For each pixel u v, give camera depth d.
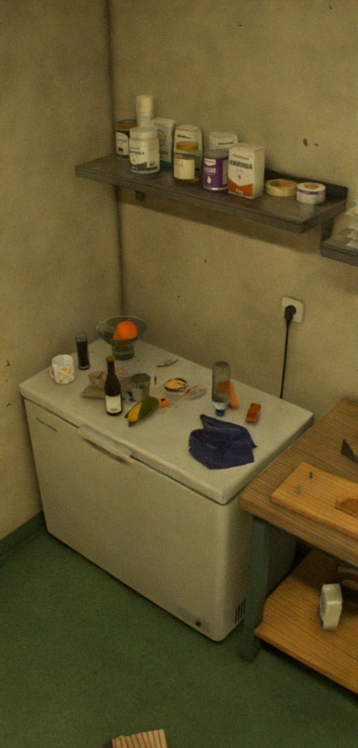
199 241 2.673
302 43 2.025
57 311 2.821
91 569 3.009
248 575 2.340
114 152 2.745
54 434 2.706
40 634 2.715
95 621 2.771
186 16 2.242
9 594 2.889
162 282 2.904
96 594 2.891
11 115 2.304
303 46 2.028
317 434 2.363
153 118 2.452
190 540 2.420
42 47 2.288
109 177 2.429
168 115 2.492
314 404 2.655
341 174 2.153
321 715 2.373
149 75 2.462
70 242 2.741
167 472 2.321
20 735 2.326
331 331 2.455
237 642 2.670
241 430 2.419
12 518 3.039
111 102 2.632
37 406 2.698
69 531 3.000
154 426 2.471
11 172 2.397
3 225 2.456
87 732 2.342
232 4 2.111
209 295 2.764
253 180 2.126
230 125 2.340
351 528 1.953
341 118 2.063
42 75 2.336
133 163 2.392
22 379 2.801
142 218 2.815
